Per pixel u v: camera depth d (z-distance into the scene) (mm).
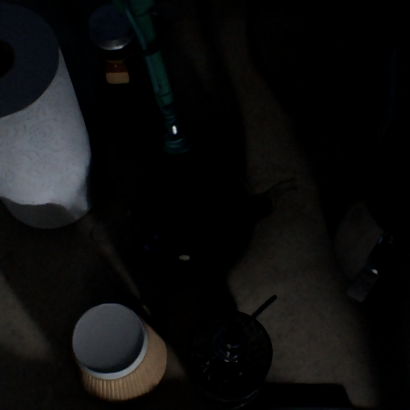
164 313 888
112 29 788
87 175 872
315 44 1021
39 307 892
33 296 897
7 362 869
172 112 794
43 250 918
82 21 1038
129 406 850
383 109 861
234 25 1033
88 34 1030
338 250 874
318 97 991
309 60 1012
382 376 859
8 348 875
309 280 901
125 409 848
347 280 900
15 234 926
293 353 869
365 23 1032
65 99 727
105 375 755
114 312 778
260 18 1037
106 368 757
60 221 910
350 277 881
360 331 878
